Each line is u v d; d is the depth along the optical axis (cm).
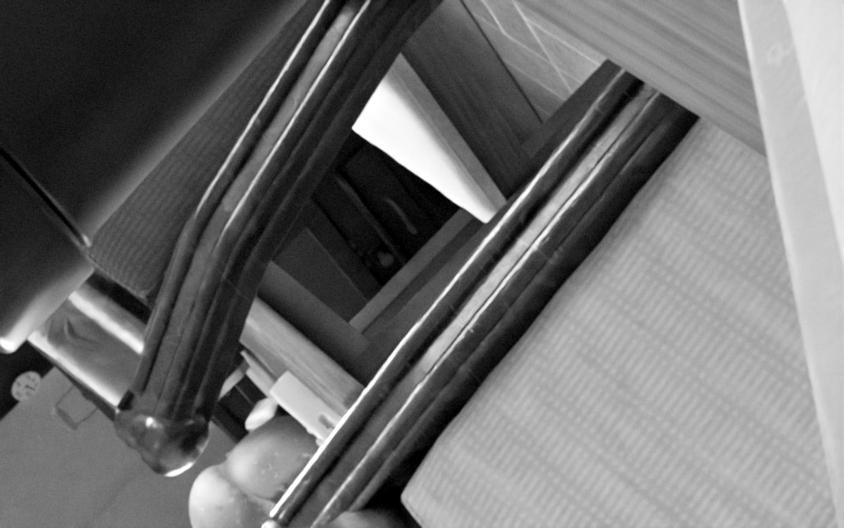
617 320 109.1
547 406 109.5
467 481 110.7
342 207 509.8
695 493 102.8
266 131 150.6
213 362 151.5
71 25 35.0
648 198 111.2
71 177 36.2
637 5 61.2
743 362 104.1
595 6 64.1
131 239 154.0
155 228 153.4
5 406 519.4
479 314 112.4
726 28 57.2
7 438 559.9
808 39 5.5
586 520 105.7
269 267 281.2
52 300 37.5
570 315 111.1
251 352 308.0
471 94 275.6
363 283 520.7
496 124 280.1
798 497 99.7
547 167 113.3
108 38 35.4
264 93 152.7
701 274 107.3
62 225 36.9
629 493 104.8
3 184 34.9
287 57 152.8
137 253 153.6
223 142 153.0
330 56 149.3
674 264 108.4
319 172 152.0
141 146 37.2
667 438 104.8
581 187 111.6
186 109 37.6
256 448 289.5
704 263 107.4
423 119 271.5
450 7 441.6
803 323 5.0
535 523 107.3
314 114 149.3
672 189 110.4
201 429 152.4
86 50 35.3
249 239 149.9
